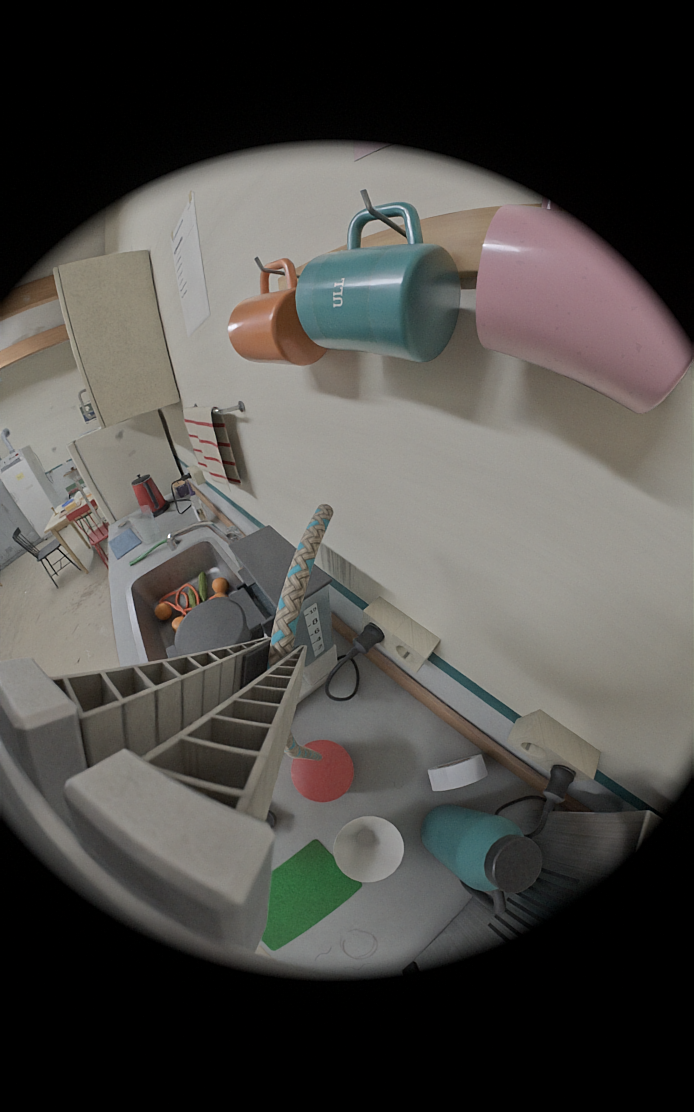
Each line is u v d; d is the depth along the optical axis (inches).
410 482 10.13
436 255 2.73
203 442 22.20
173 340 21.03
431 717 17.76
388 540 13.19
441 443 8.08
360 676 21.16
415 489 10.13
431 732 16.83
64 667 51.93
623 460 3.79
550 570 7.02
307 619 13.14
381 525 13.00
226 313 12.01
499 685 11.61
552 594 7.29
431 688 17.70
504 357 4.87
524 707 10.66
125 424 39.99
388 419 9.16
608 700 6.27
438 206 2.74
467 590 10.62
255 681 2.60
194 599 35.01
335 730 17.69
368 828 11.64
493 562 8.87
